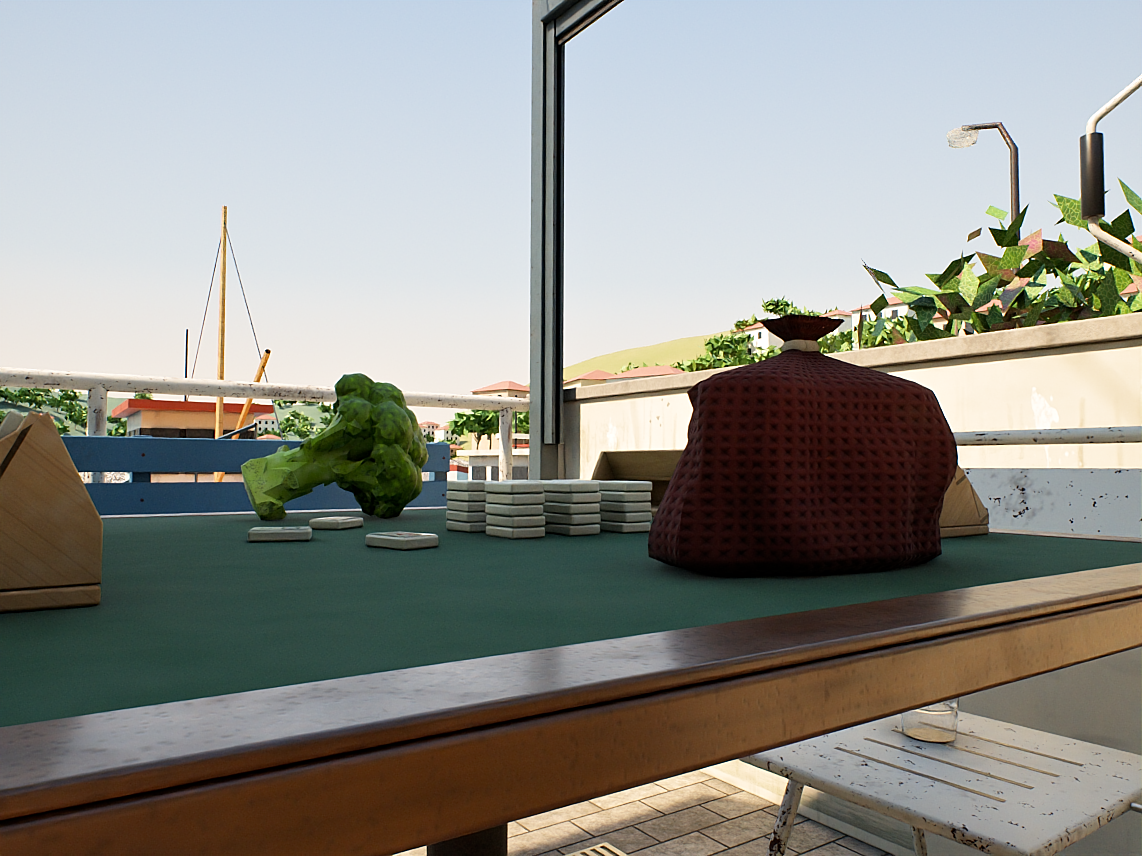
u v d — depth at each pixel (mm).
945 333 2659
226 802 145
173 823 140
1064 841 762
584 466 2614
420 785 166
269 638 246
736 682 218
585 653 223
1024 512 1084
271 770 151
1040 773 919
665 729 203
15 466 287
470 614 287
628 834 1785
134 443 2012
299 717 165
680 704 206
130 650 229
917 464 427
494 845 592
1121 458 1370
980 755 975
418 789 166
